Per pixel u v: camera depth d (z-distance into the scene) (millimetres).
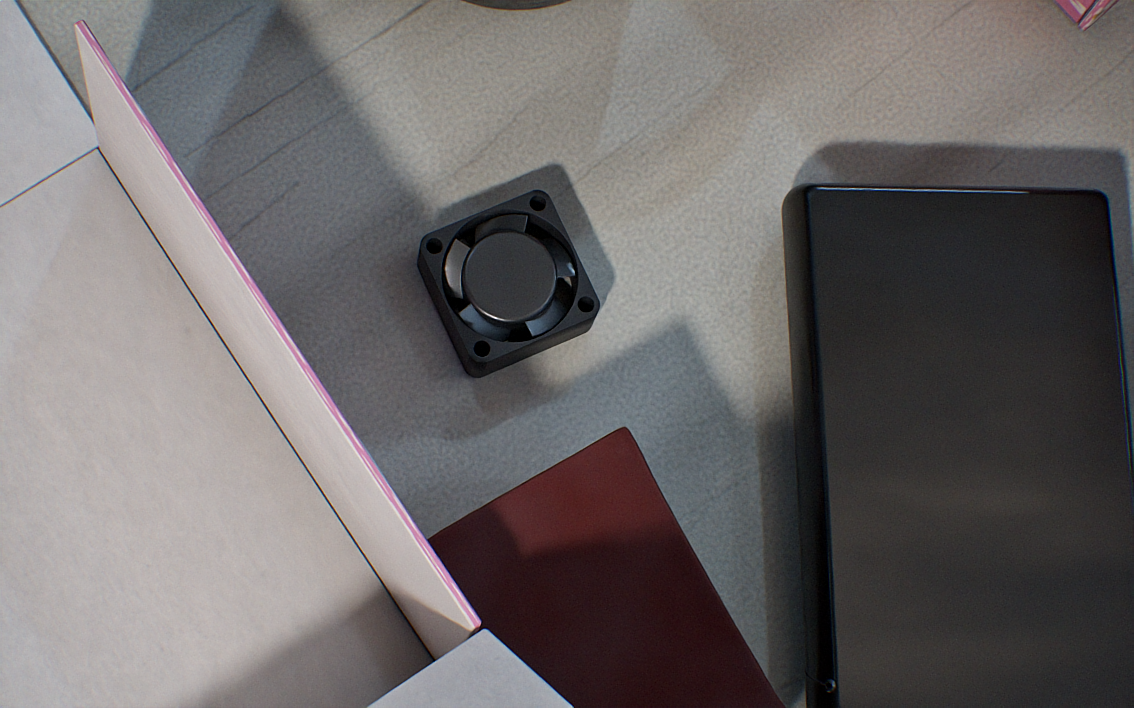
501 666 445
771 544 550
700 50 582
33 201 549
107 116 512
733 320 564
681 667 489
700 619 492
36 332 540
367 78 569
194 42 567
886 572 527
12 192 549
